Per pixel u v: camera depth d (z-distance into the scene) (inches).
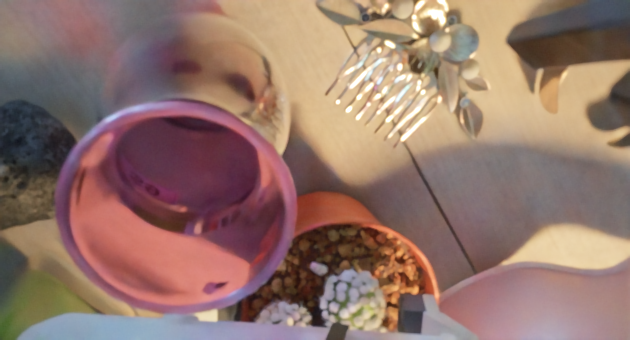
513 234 14.52
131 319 9.28
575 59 6.84
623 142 13.39
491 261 14.74
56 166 11.41
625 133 13.70
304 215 12.08
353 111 13.05
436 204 14.08
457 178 13.85
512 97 13.27
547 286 13.48
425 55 12.63
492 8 12.54
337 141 13.27
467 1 12.44
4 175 11.29
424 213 14.11
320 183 13.60
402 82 12.92
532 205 14.28
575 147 13.83
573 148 13.84
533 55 7.26
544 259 14.84
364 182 13.69
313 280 11.67
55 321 9.10
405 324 10.58
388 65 12.75
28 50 12.04
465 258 14.66
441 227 14.28
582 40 6.45
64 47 12.07
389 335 9.14
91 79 12.33
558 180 14.10
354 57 12.63
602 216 14.54
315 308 11.89
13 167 11.22
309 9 12.20
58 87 12.34
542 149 13.78
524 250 14.70
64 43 12.05
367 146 13.37
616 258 14.99
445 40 12.14
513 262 14.80
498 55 12.90
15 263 13.65
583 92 13.37
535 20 7.11
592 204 14.40
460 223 14.29
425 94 13.06
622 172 14.16
